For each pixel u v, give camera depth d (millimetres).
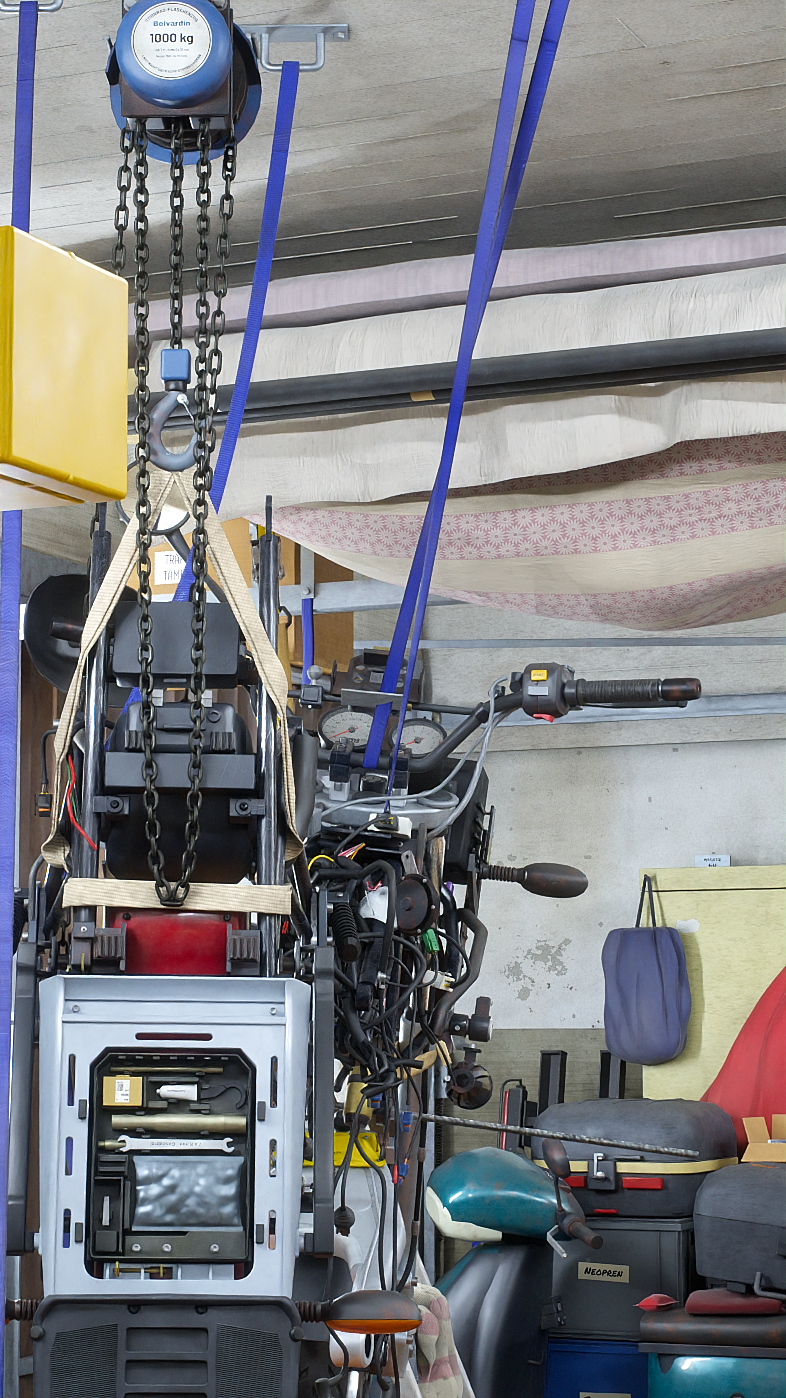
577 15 4232
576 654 8057
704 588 4996
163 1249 3271
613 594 5035
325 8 4200
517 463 4901
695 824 7898
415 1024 4473
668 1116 6802
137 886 3404
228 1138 3309
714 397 4747
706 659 7897
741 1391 6221
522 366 4714
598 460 4848
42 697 6307
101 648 3490
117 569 3496
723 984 7357
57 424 1311
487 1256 6526
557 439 4881
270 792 3455
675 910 7431
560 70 4479
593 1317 6857
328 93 4589
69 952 3411
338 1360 4050
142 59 3501
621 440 4845
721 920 7377
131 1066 3330
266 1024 3328
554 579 5053
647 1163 6783
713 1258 6262
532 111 3848
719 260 4918
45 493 1348
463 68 4470
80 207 5228
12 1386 5933
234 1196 3291
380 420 5056
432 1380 5481
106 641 3500
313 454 5135
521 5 3753
